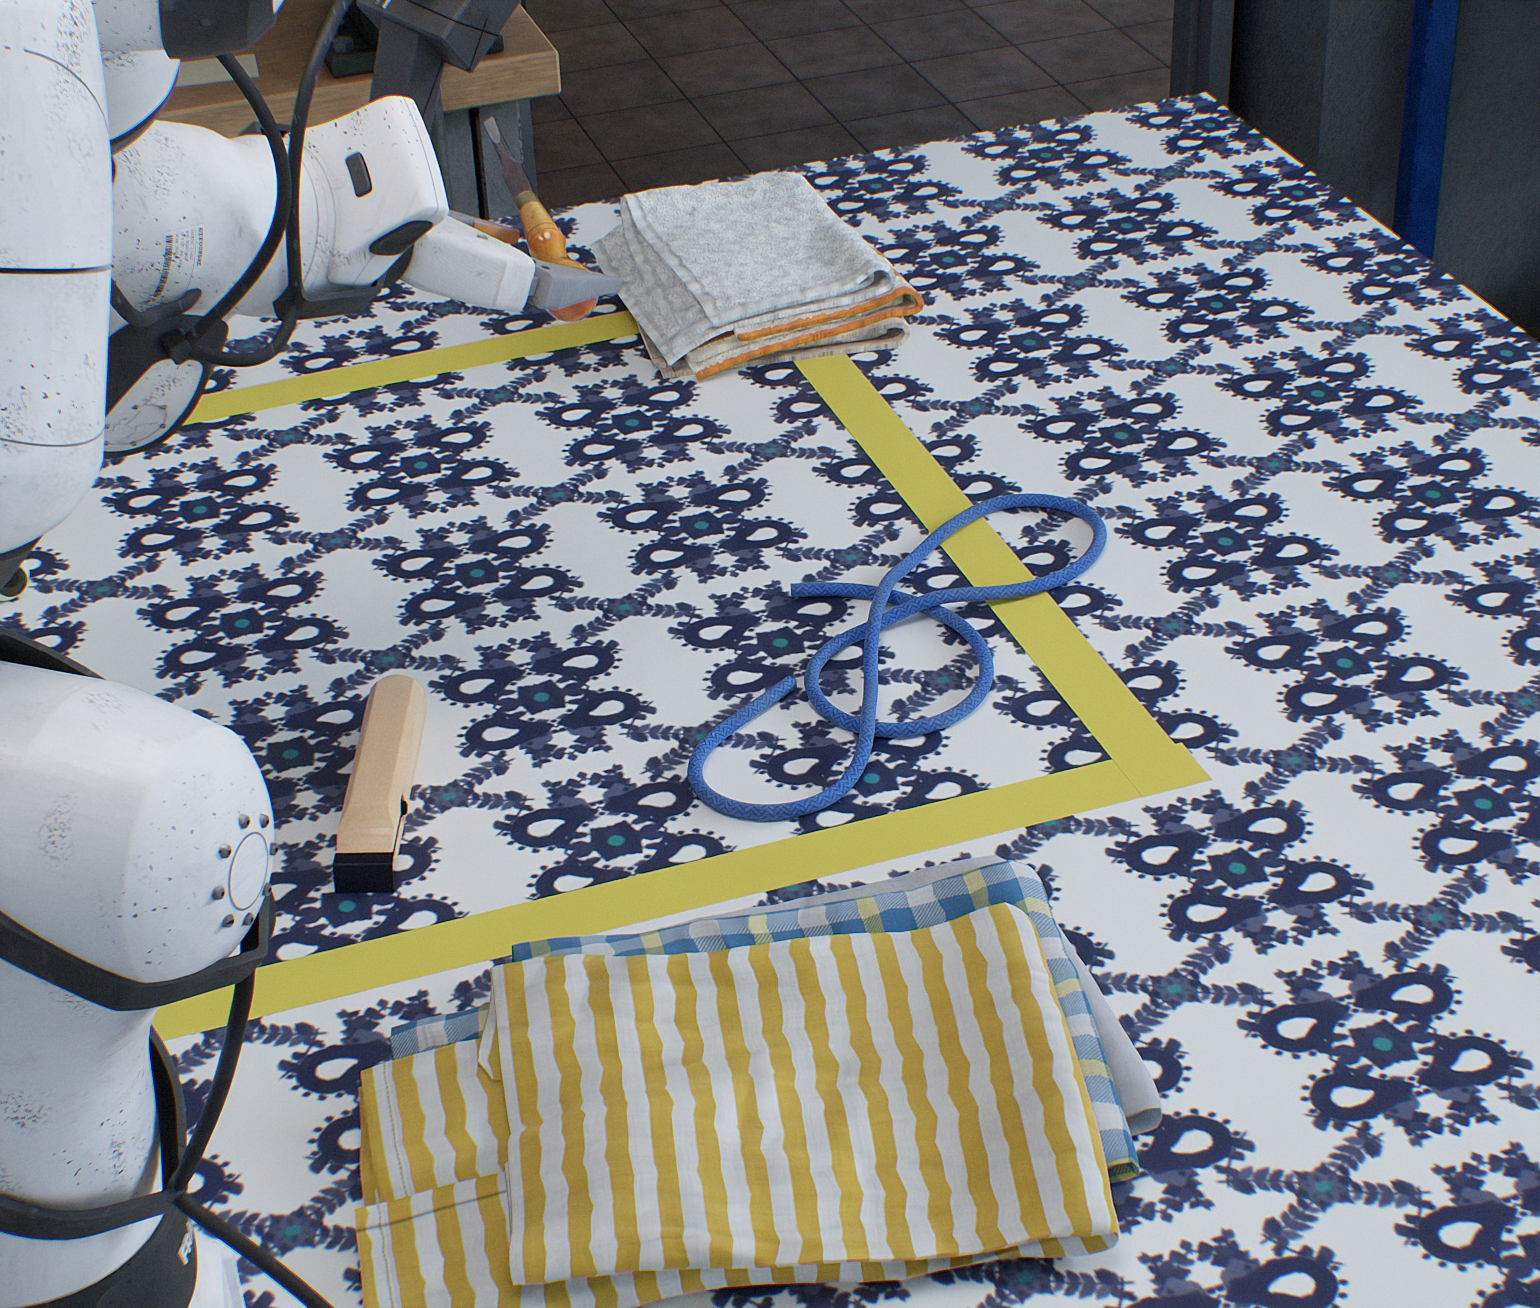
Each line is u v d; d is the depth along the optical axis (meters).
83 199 0.908
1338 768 1.527
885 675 1.620
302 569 1.744
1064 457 1.829
